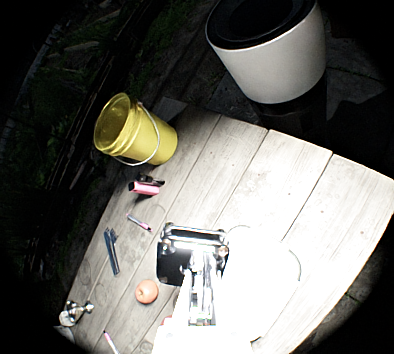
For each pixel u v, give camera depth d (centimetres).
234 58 34.7
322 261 32.4
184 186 55.1
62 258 254.3
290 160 40.2
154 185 62.3
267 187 41.7
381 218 28.4
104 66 286.7
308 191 36.8
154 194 60.1
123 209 68.8
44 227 287.8
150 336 49.5
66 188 283.0
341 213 32.6
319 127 62.0
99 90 264.9
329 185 34.8
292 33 27.4
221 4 38.9
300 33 27.8
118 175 213.2
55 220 295.0
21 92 1009.4
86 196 243.6
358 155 92.2
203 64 176.6
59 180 297.7
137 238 61.2
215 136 52.9
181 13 225.2
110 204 74.4
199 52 184.5
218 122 53.5
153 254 55.8
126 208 68.0
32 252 296.8
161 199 59.1
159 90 207.1
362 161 90.5
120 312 58.3
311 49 31.7
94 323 65.1
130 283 58.6
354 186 32.3
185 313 14.8
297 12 27.0
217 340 10.8
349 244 30.6
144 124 48.5
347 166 33.6
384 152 84.9
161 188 60.2
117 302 60.2
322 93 46.8
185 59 194.0
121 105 54.3
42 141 457.0
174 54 208.4
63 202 288.5
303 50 31.1
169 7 248.1
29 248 319.4
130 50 274.5
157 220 58.0
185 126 60.5
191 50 192.3
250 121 134.2
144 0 274.5
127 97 49.5
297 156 39.5
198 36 192.8
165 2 254.5
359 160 91.4
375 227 28.7
